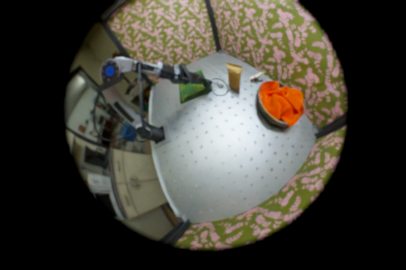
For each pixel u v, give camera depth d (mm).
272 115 255
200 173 267
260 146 261
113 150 408
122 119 2210
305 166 103
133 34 274
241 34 372
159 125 435
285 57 221
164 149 359
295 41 115
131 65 141
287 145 214
